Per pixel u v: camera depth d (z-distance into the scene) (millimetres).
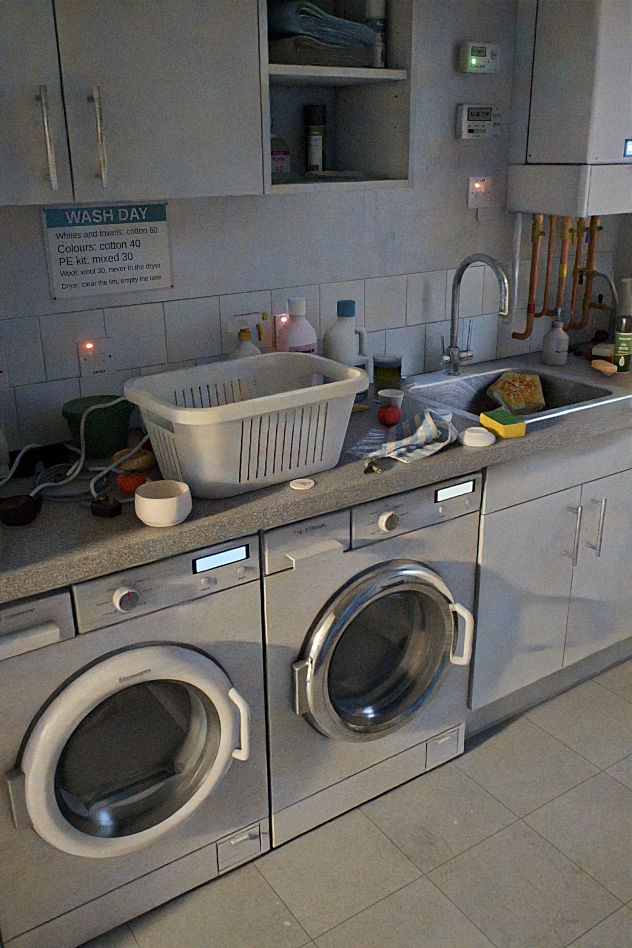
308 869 1949
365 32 1824
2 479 1756
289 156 2024
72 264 1900
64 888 1685
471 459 1897
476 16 2306
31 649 1488
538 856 1976
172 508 1528
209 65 1617
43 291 1886
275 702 1853
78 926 1735
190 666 1639
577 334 2903
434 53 2267
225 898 1877
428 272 2463
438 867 1949
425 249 2444
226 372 1880
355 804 2107
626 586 2476
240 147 1700
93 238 1908
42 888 1655
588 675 2624
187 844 1832
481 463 1919
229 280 2130
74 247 1891
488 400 2586
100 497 1657
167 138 1613
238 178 1717
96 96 1480
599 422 2114
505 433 1977
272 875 1934
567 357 2735
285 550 1738
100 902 1749
